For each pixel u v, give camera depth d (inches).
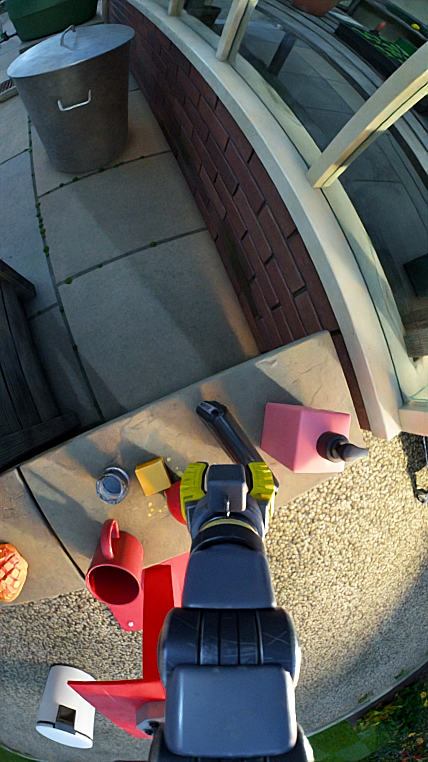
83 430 35.11
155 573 32.64
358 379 20.39
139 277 35.96
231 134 19.75
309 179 16.78
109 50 11.80
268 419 16.93
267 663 2.72
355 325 18.29
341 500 40.74
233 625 3.29
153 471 15.31
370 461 41.73
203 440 16.94
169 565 34.20
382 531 43.66
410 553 46.62
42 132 20.99
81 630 31.40
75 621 31.20
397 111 8.19
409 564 46.96
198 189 33.54
